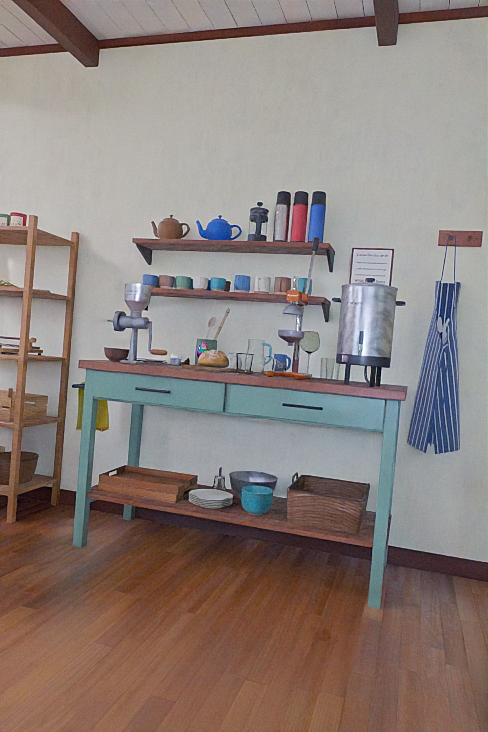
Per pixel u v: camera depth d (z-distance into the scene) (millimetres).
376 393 2299
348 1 2779
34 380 3470
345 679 1791
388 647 2016
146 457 3254
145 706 1574
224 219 3118
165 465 3220
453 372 2681
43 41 3404
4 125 3532
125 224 3292
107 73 3325
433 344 2663
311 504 2480
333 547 2933
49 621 1998
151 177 3245
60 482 3395
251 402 2468
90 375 2711
